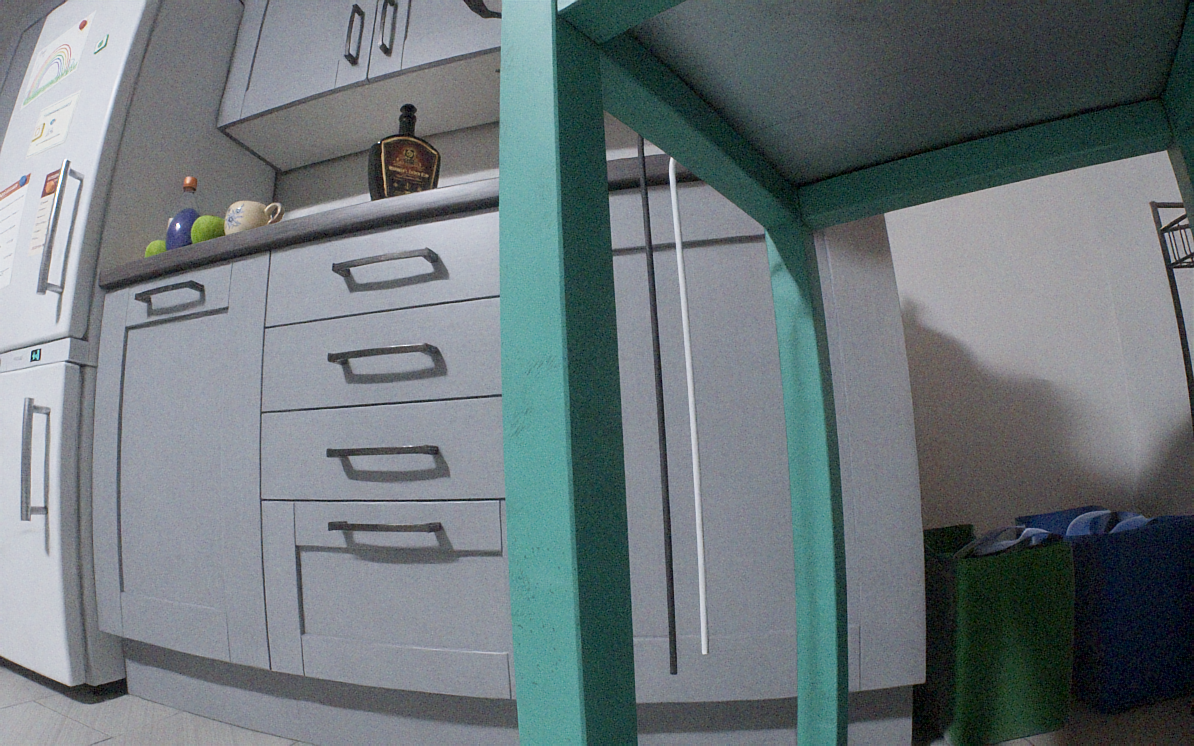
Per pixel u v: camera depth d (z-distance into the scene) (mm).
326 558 883
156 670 979
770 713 774
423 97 1430
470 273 897
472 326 882
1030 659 722
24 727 712
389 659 828
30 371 985
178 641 907
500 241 278
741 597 762
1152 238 1021
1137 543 722
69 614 894
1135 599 701
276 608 877
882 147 479
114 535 972
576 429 245
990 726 716
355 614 860
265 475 916
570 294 254
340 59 1357
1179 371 969
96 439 1016
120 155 1106
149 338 1032
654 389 828
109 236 1086
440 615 835
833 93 404
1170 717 599
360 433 892
